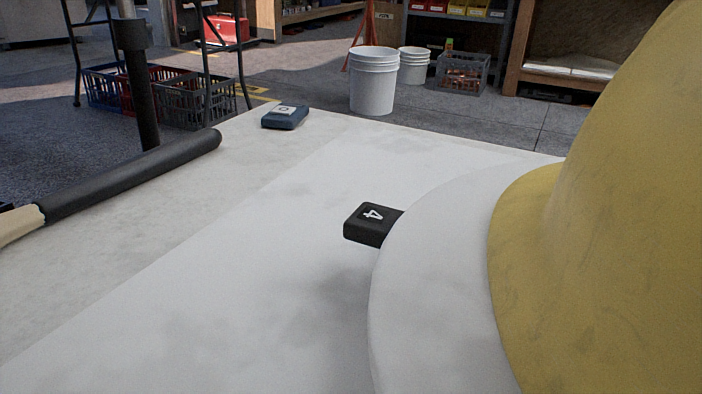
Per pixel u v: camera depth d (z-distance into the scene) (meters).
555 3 3.384
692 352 0.100
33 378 0.184
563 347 0.135
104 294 0.234
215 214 0.306
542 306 0.150
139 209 0.308
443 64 3.201
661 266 0.108
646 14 3.176
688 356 0.101
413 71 3.365
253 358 0.197
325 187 0.338
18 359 0.192
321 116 0.488
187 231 0.287
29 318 0.218
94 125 2.442
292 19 4.958
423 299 0.178
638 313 0.113
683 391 0.103
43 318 0.218
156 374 0.188
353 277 0.248
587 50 3.420
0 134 2.284
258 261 0.257
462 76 3.193
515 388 0.144
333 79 3.467
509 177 0.278
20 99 2.766
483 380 0.146
